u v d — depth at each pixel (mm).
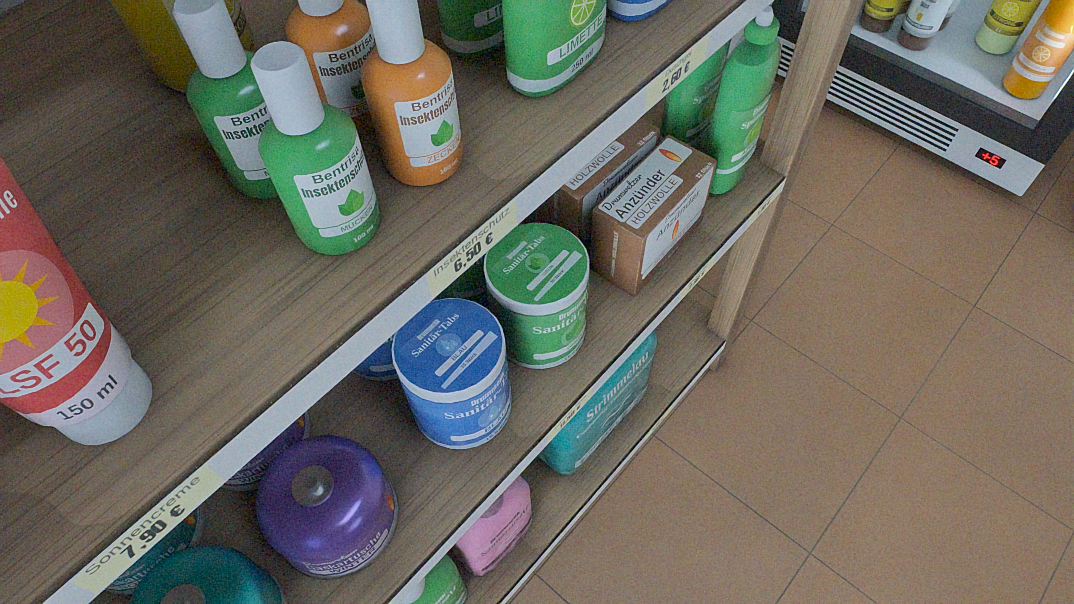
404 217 405
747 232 1013
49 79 474
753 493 1196
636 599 1111
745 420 1266
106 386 312
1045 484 1194
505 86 461
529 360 744
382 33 345
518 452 712
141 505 320
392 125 378
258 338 364
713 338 1228
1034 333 1349
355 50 392
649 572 1132
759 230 994
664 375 1192
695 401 1287
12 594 299
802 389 1296
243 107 360
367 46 398
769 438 1247
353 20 387
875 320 1370
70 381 298
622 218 738
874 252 1455
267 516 605
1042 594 1101
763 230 989
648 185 761
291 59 309
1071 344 1334
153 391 349
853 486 1199
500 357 634
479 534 906
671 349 1218
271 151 337
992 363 1316
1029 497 1183
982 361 1319
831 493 1193
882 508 1178
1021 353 1326
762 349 1341
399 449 715
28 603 298
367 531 611
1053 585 1108
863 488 1197
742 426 1260
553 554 1149
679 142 794
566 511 1074
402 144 387
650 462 1228
